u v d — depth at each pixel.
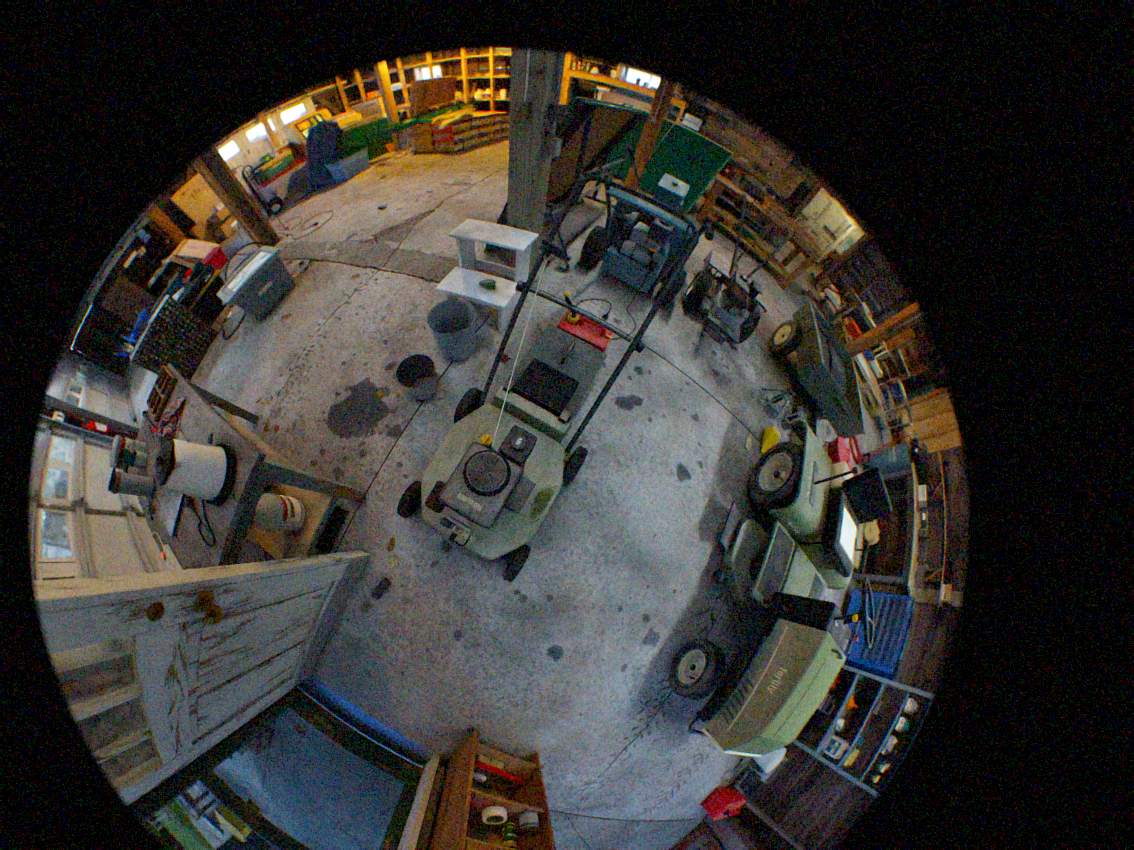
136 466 0.576
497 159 1.565
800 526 0.932
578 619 1.340
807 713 0.603
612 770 1.289
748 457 1.380
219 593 0.454
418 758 1.291
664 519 1.362
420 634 1.337
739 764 1.257
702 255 1.477
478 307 1.420
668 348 1.411
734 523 1.250
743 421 1.391
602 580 1.349
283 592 0.746
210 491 0.502
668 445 1.381
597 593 1.346
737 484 1.371
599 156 0.848
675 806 1.251
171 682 0.296
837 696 0.988
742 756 1.267
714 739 0.843
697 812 1.235
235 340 1.435
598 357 1.177
